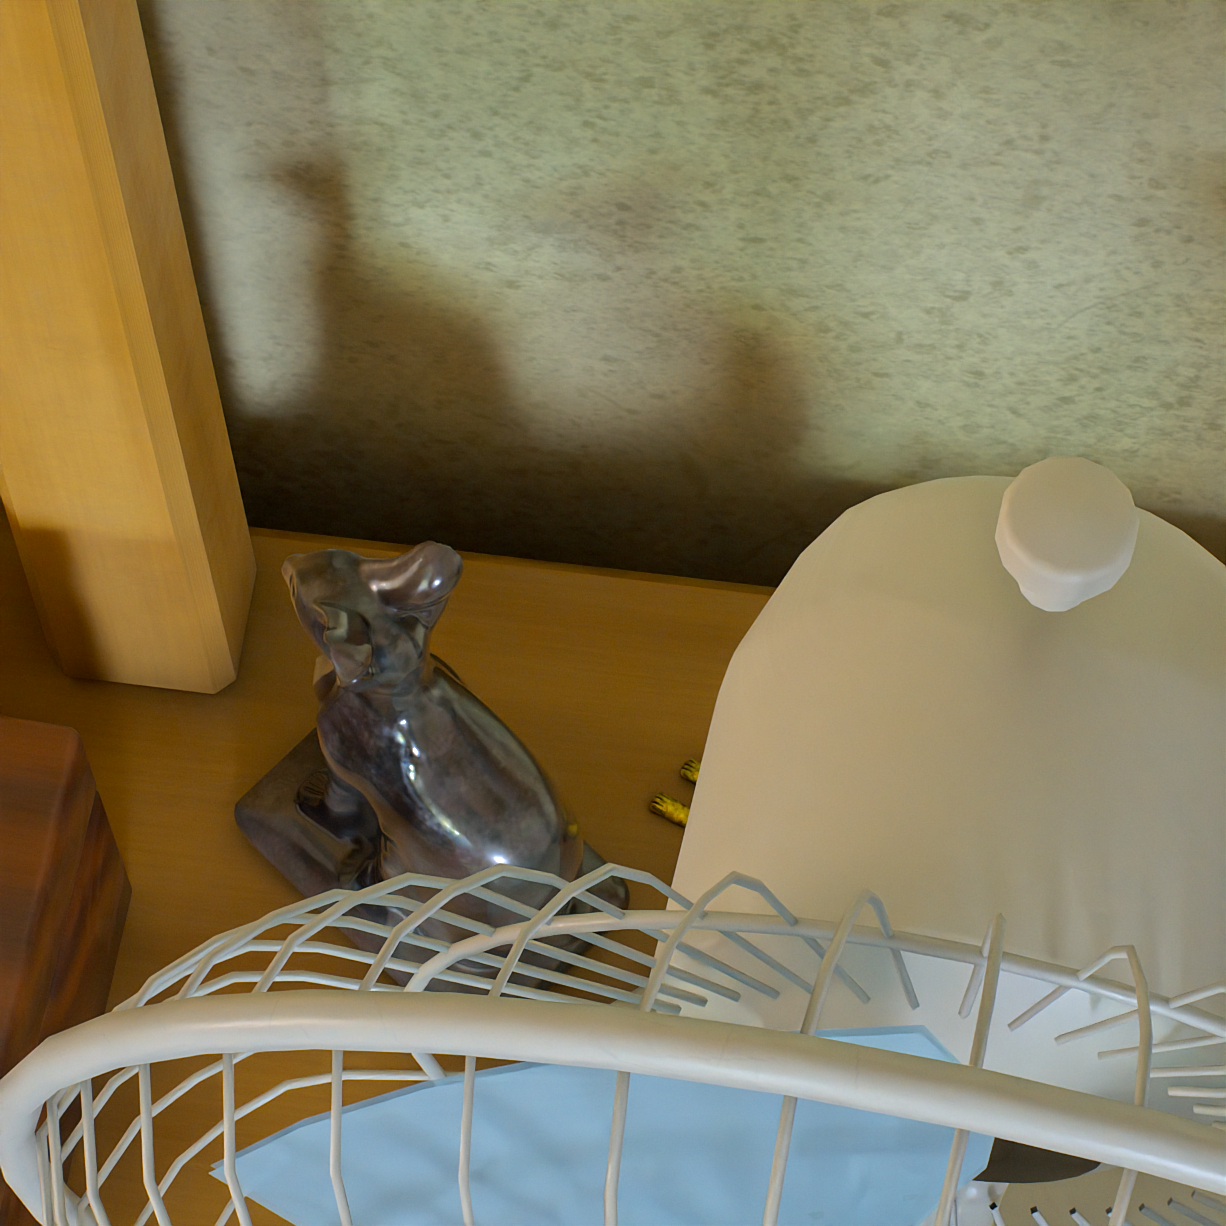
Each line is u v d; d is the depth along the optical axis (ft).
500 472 3.153
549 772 2.931
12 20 2.067
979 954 1.608
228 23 2.554
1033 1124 1.375
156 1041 1.556
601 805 2.918
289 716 2.953
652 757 2.936
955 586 1.848
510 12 2.497
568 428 3.061
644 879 1.599
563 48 2.530
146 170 2.334
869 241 2.716
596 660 2.975
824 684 1.850
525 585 3.006
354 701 2.585
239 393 3.080
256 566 2.995
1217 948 1.806
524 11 2.494
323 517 3.283
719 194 2.683
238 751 2.939
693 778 2.918
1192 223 2.628
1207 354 2.800
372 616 2.504
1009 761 1.790
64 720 2.951
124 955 2.859
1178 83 2.463
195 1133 2.792
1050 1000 1.657
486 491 3.191
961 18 2.430
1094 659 1.818
